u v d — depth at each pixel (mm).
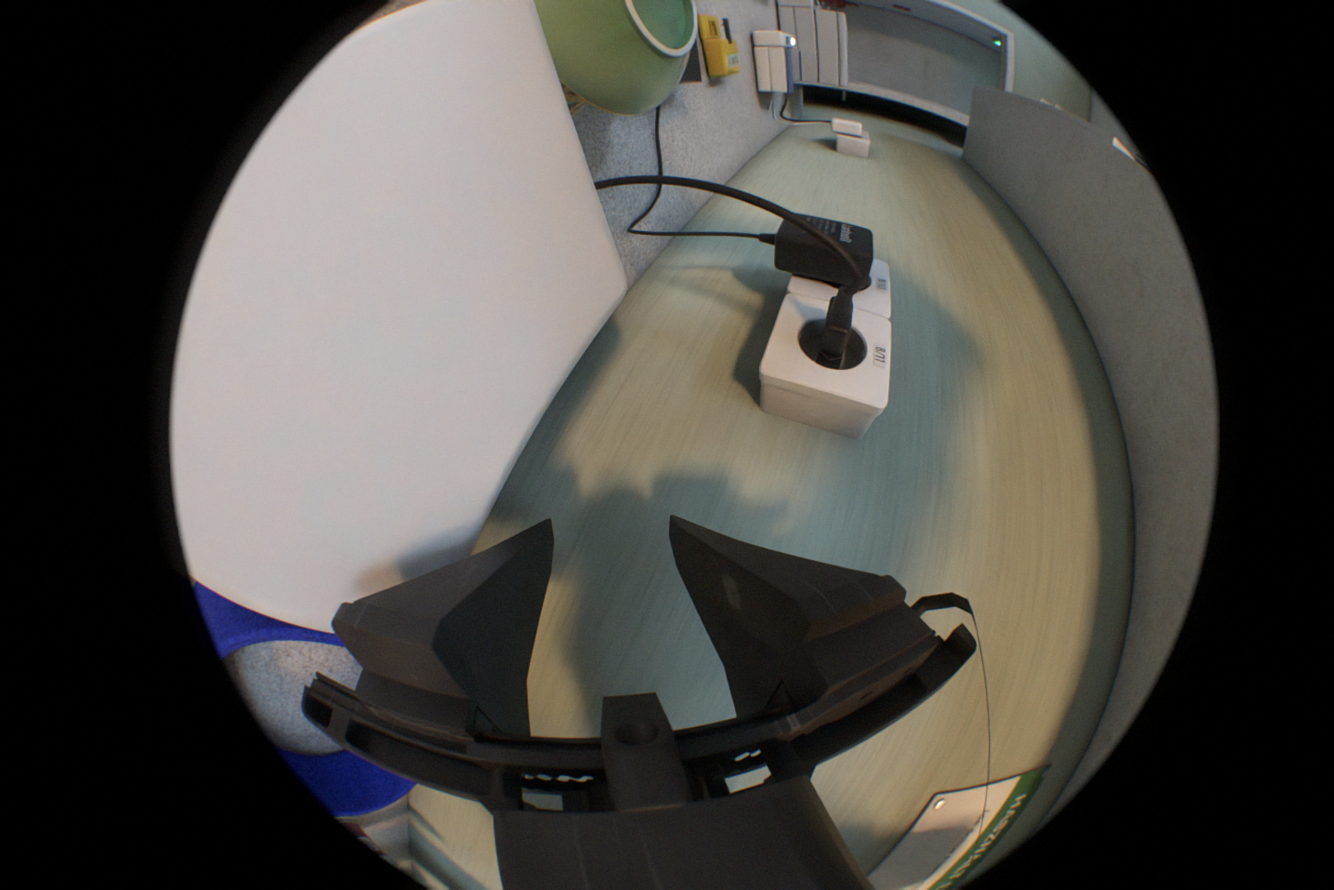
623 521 178
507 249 65
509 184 56
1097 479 121
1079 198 124
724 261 278
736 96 297
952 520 147
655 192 246
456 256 53
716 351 226
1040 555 119
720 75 215
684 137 245
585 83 64
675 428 201
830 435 185
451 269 53
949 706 96
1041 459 147
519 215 64
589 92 69
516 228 65
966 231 289
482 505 82
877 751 94
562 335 96
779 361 165
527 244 70
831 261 172
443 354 59
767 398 184
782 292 248
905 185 363
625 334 247
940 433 173
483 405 75
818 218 179
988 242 277
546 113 52
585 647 146
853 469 173
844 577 59
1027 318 208
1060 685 63
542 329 87
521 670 63
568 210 78
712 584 84
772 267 266
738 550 81
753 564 71
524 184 60
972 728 81
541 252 76
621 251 239
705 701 126
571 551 173
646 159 214
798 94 589
